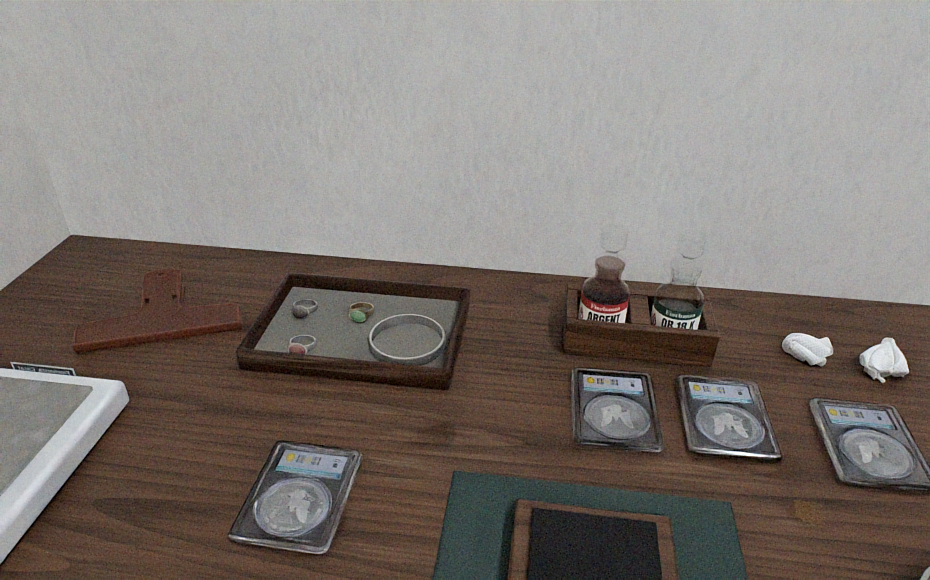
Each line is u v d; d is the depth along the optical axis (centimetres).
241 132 65.1
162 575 40.4
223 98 63.5
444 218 67.1
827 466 47.8
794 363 57.0
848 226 61.7
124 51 62.3
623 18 54.9
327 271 68.3
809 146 58.3
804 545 42.4
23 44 63.3
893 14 52.0
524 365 56.5
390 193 66.4
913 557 41.8
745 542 42.6
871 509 44.7
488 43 57.4
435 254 69.5
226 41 60.5
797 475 47.1
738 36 54.4
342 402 52.7
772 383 54.9
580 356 57.6
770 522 43.8
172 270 63.9
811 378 55.5
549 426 50.8
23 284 65.8
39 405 47.8
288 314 60.9
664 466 47.6
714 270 66.0
